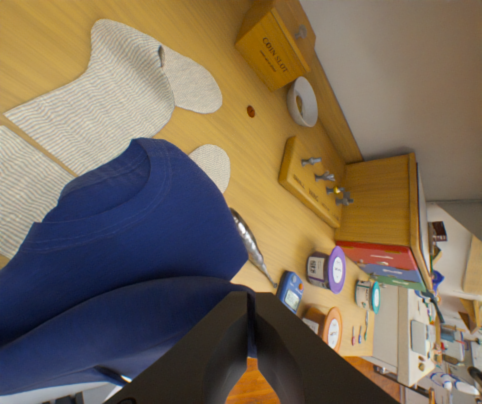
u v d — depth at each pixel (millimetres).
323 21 344
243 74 307
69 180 153
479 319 1526
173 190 182
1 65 134
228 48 287
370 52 362
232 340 78
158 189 172
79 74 163
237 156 288
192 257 195
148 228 169
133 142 185
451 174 552
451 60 338
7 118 134
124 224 157
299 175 365
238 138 291
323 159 505
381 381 3827
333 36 358
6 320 121
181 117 227
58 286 136
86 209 143
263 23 259
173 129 220
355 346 594
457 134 447
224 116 274
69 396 374
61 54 156
